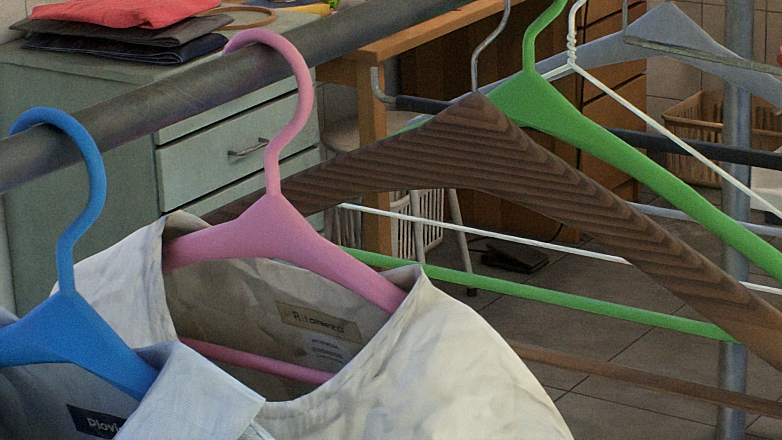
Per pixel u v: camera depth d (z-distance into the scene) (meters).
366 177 1.141
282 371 0.974
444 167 1.106
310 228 0.938
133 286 0.989
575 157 5.024
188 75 0.873
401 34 4.253
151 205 3.873
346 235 5.219
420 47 5.197
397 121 4.633
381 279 0.921
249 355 0.988
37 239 4.100
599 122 5.059
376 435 0.911
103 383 0.861
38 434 0.916
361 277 0.924
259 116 4.064
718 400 1.049
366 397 0.912
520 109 1.137
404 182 1.126
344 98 5.108
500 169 1.084
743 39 1.357
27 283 4.161
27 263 4.142
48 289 4.128
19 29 3.984
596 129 1.114
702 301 1.034
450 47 5.141
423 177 1.117
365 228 4.331
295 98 4.158
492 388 0.887
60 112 0.803
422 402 0.892
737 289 1.023
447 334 0.894
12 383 0.911
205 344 1.004
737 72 1.249
